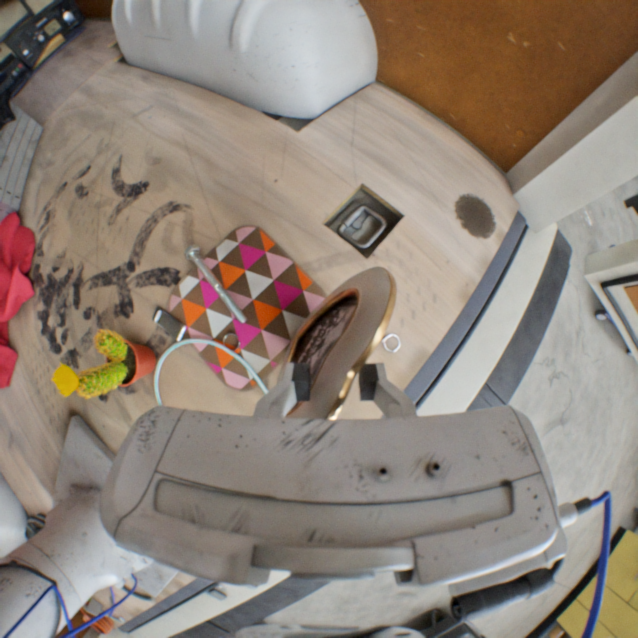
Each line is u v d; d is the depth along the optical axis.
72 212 0.303
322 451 0.093
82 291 0.292
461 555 0.051
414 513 0.070
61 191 0.307
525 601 0.761
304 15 0.183
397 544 0.060
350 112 0.319
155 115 0.319
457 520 0.064
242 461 0.090
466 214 0.305
